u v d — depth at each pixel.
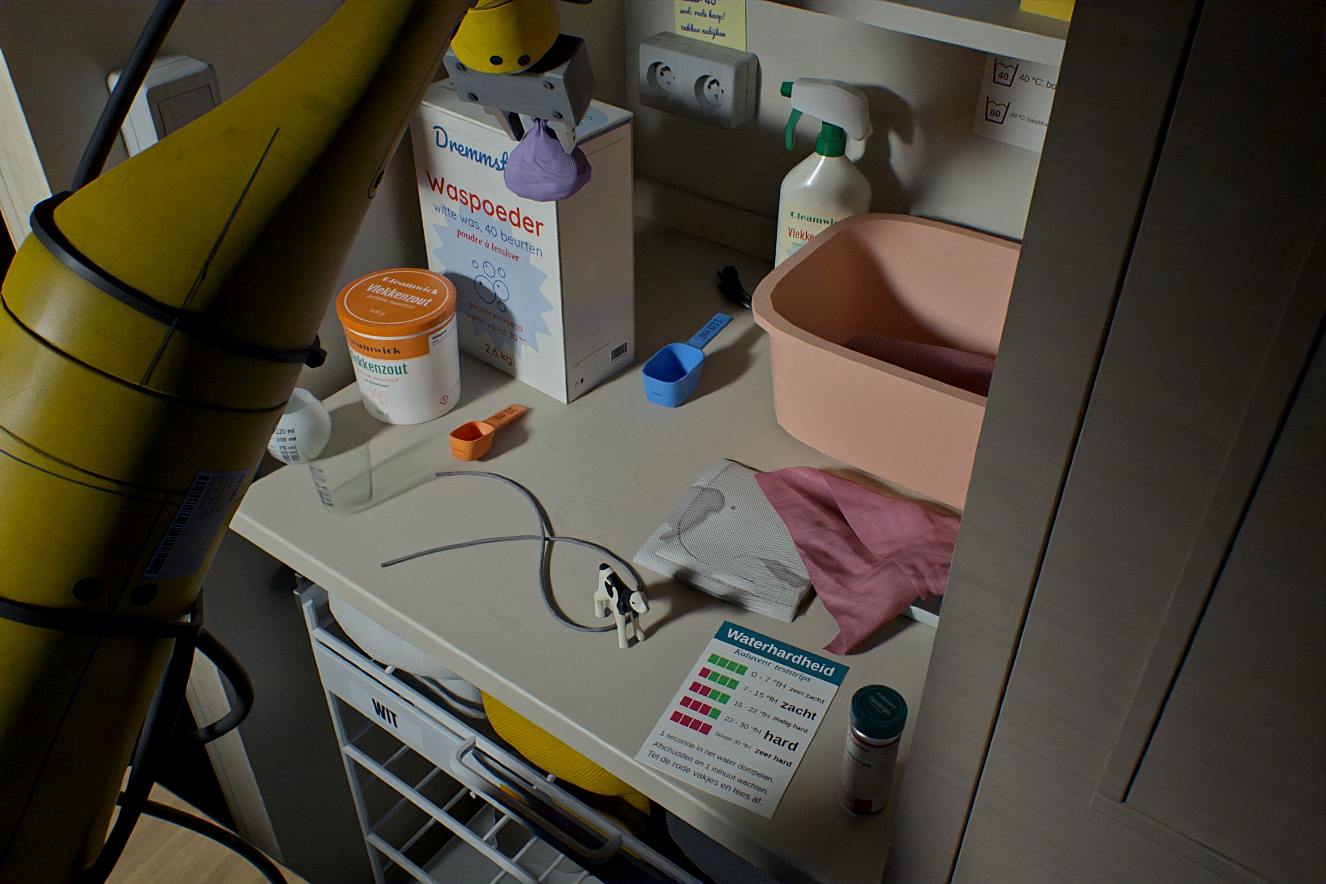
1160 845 0.516
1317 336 0.365
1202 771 0.480
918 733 0.579
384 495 1.032
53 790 0.385
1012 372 0.440
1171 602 0.444
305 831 1.429
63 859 0.404
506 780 1.104
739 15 1.247
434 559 0.967
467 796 1.727
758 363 1.205
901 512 0.992
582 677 0.868
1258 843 0.481
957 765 0.573
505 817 1.271
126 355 0.334
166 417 0.344
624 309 1.155
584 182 0.890
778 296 1.079
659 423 1.121
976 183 1.179
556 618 0.910
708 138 1.357
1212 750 0.472
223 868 0.741
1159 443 0.417
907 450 1.008
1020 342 0.432
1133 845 0.526
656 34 1.308
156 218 0.331
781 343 1.037
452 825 1.261
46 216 0.352
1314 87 0.331
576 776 1.017
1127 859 0.533
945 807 0.595
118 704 0.390
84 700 0.377
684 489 1.042
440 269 1.172
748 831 0.766
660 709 0.845
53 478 0.342
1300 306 0.360
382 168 0.362
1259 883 0.488
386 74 0.333
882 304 1.220
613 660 0.882
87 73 0.856
